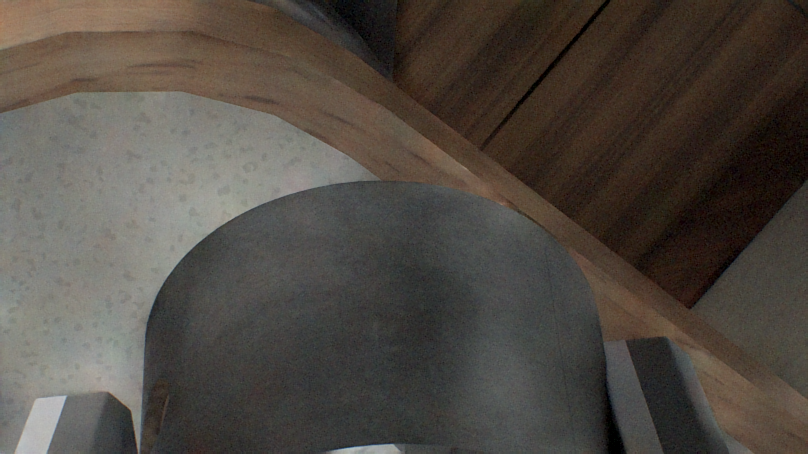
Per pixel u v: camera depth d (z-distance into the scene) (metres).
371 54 0.799
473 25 1.283
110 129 0.472
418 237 0.186
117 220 0.481
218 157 0.480
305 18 0.780
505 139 1.318
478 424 0.171
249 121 0.479
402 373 0.174
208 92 0.465
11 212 0.475
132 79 0.460
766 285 1.269
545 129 1.322
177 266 0.196
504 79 1.302
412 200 0.190
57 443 0.192
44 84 0.456
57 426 0.195
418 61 1.285
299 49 0.476
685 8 1.310
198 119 0.476
